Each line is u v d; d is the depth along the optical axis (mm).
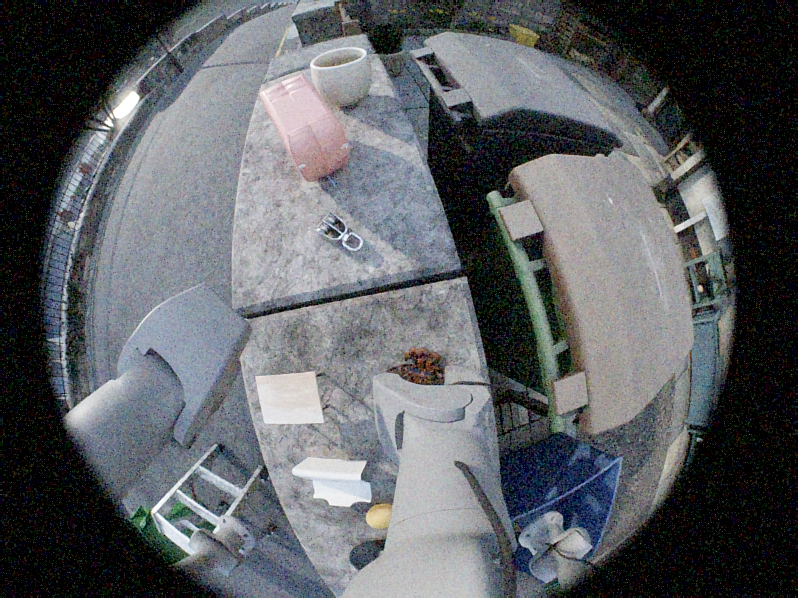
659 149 1511
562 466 454
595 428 240
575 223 281
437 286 361
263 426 333
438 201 391
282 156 430
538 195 313
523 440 671
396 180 399
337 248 380
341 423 330
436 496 82
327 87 367
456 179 681
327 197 400
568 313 295
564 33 1472
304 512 296
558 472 437
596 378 254
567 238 290
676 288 238
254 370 351
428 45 440
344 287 371
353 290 374
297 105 277
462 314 349
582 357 273
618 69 1612
